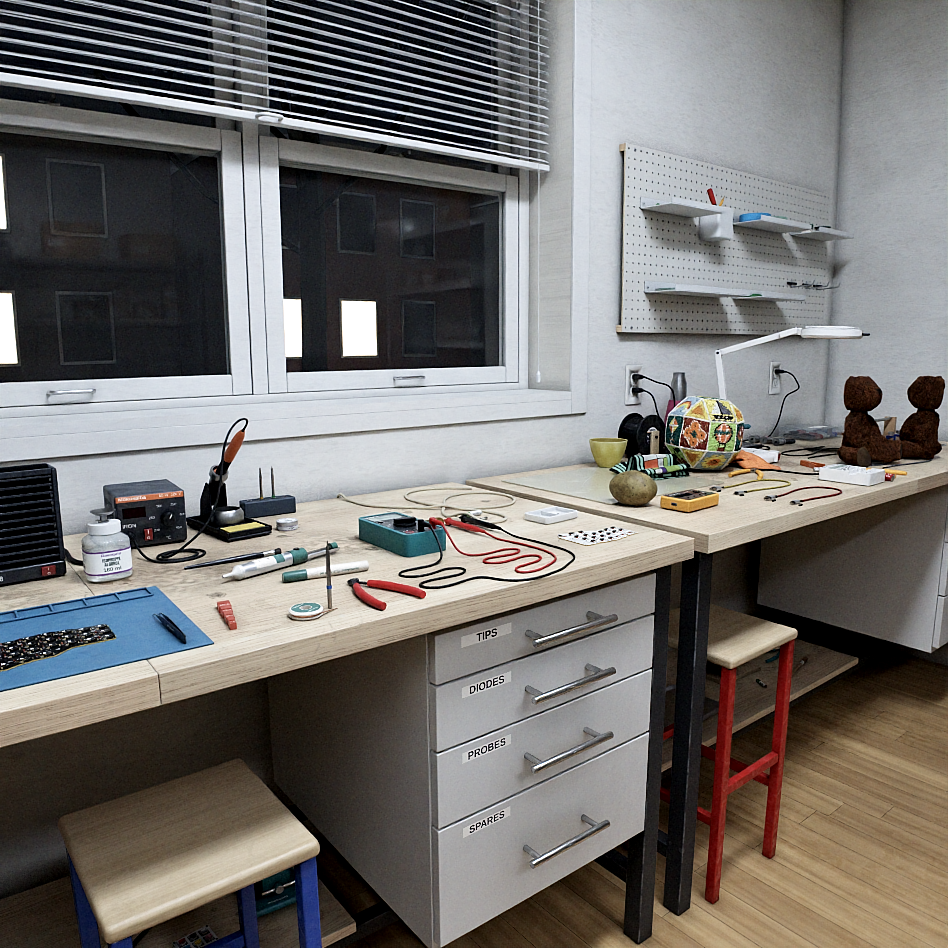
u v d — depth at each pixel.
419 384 1.950
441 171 1.905
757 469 1.940
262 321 1.673
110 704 0.732
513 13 2.004
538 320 2.009
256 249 1.642
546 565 1.119
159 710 1.475
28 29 1.252
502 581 1.055
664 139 2.150
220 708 1.553
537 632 1.124
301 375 1.749
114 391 1.506
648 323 2.171
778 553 2.540
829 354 2.866
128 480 1.386
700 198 2.244
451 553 1.200
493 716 1.092
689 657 1.394
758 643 1.489
